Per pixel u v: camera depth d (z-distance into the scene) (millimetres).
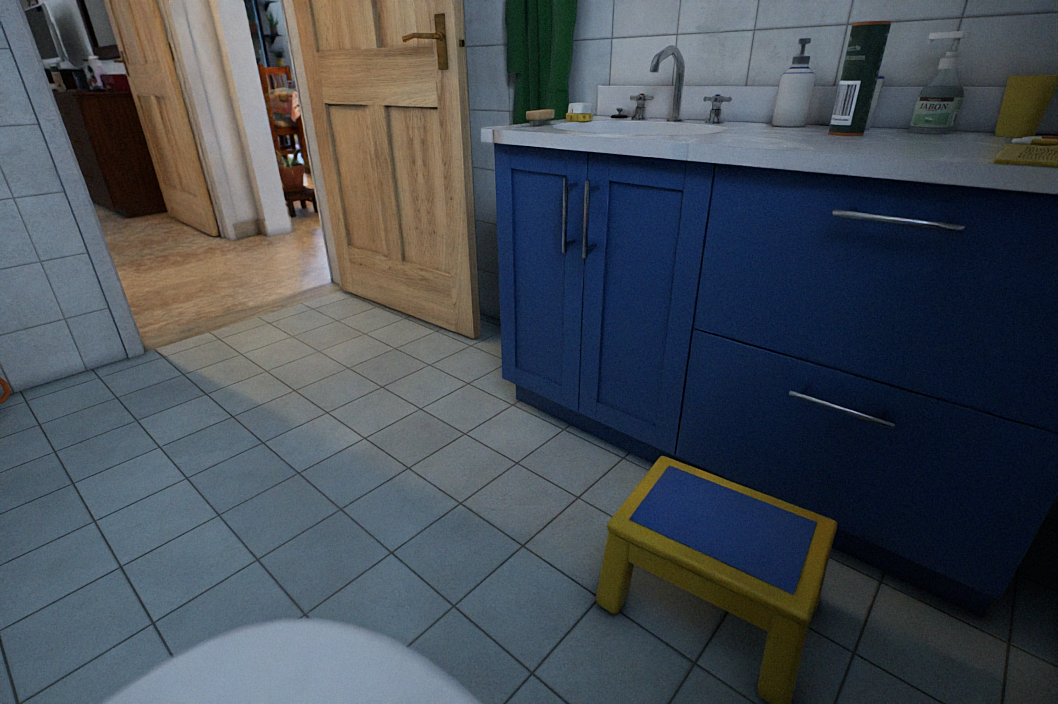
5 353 1755
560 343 1436
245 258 3104
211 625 1028
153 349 2079
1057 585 1080
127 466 1454
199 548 1197
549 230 1328
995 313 804
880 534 1032
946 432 900
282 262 3027
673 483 1043
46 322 1809
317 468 1435
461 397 1739
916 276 853
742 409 1136
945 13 1069
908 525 992
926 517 966
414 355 2003
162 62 3107
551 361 1482
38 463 1471
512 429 1579
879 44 983
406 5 1745
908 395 918
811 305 973
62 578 1130
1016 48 1021
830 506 1080
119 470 1439
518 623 1023
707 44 1376
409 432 1573
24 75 1600
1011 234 762
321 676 469
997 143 920
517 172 1333
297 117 5512
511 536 1215
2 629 1027
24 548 1204
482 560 1156
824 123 1251
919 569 1065
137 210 4073
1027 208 742
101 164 3837
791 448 1093
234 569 1144
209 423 1629
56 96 3959
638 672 936
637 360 1285
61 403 1742
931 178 776
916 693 898
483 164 2034
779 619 817
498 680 927
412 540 1208
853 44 1001
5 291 1712
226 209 3370
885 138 1008
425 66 1766
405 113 1922
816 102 1248
